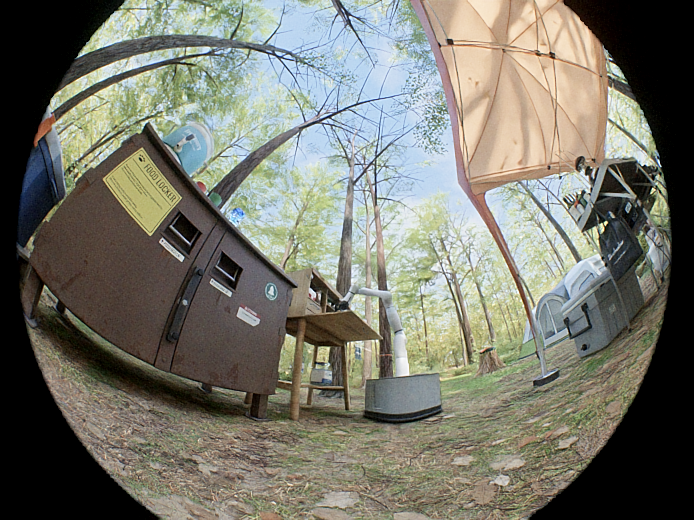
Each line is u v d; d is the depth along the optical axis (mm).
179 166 540
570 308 605
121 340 234
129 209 345
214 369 523
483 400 788
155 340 353
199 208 655
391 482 172
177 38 1081
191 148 620
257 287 896
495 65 971
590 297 417
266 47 4723
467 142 1515
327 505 99
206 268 644
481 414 513
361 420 866
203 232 659
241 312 755
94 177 189
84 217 167
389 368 5104
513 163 1523
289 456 295
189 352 458
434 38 705
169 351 386
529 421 205
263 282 946
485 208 1542
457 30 677
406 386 878
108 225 263
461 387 2092
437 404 844
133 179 354
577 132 855
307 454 328
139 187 382
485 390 1156
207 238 677
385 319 6287
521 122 1232
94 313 168
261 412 644
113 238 281
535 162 1404
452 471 156
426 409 797
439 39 775
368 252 13411
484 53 857
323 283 1590
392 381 930
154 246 438
